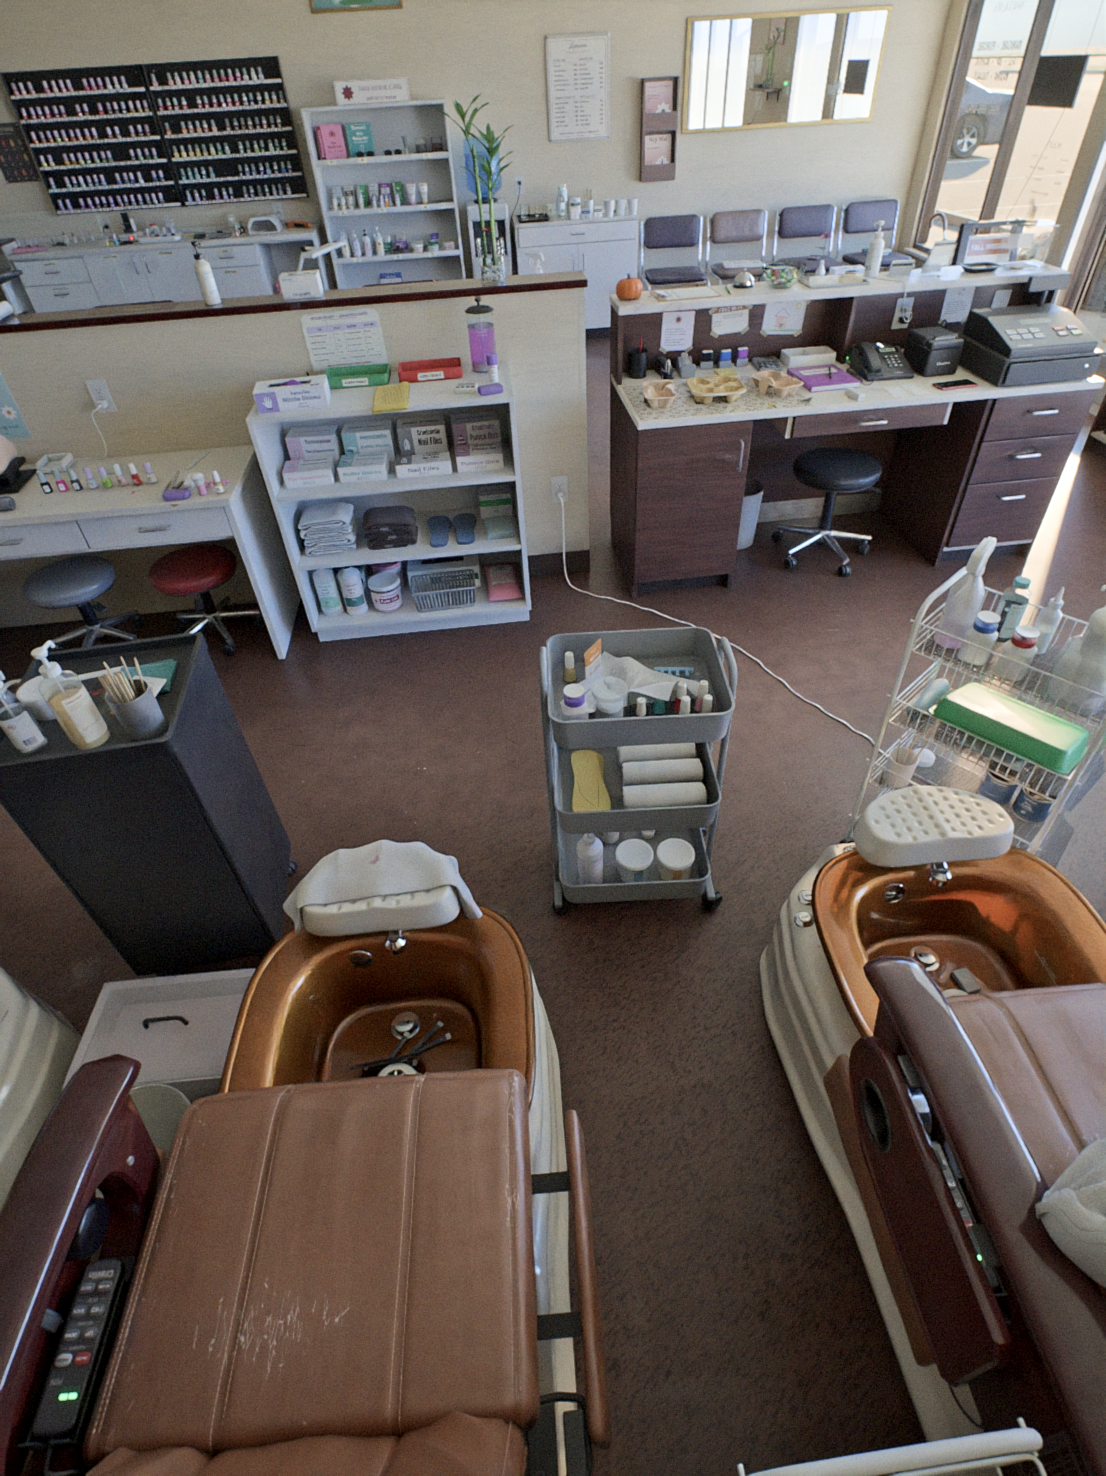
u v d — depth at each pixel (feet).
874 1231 3.772
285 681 9.648
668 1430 4.230
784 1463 4.109
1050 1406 2.546
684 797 5.939
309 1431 2.839
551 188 19.388
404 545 9.676
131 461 9.394
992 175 17.258
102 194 18.436
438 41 17.320
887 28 18.016
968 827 4.964
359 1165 3.498
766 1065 5.721
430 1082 3.815
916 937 5.540
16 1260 2.774
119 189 18.410
